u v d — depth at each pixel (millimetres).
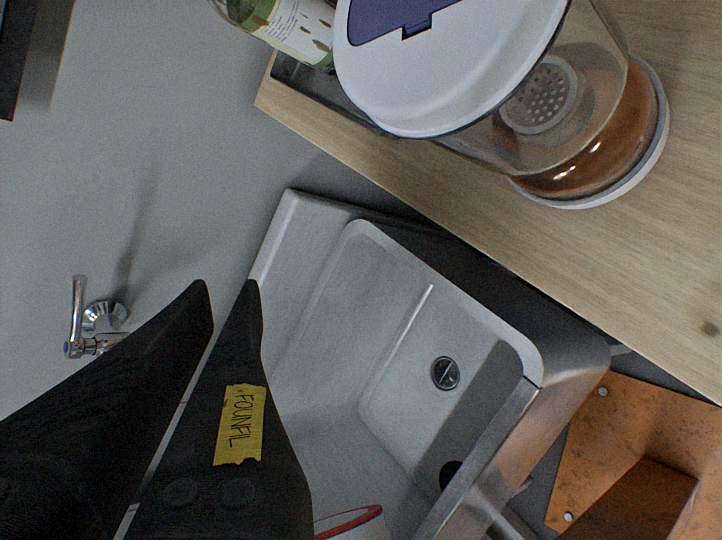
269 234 738
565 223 326
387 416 1076
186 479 62
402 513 902
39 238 549
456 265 760
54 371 653
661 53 294
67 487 66
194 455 67
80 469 69
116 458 78
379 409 1094
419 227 936
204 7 526
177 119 574
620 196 304
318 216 747
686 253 277
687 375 273
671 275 282
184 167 612
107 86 509
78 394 80
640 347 290
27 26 415
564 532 636
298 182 740
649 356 286
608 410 1044
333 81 498
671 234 283
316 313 843
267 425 73
